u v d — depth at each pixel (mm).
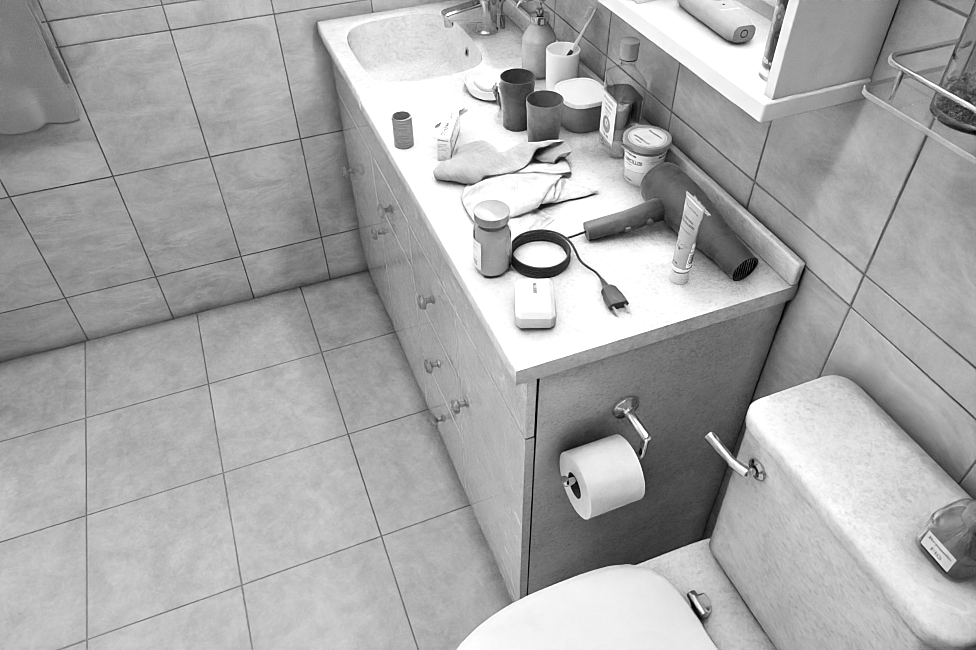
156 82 1867
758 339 1240
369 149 1800
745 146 1195
